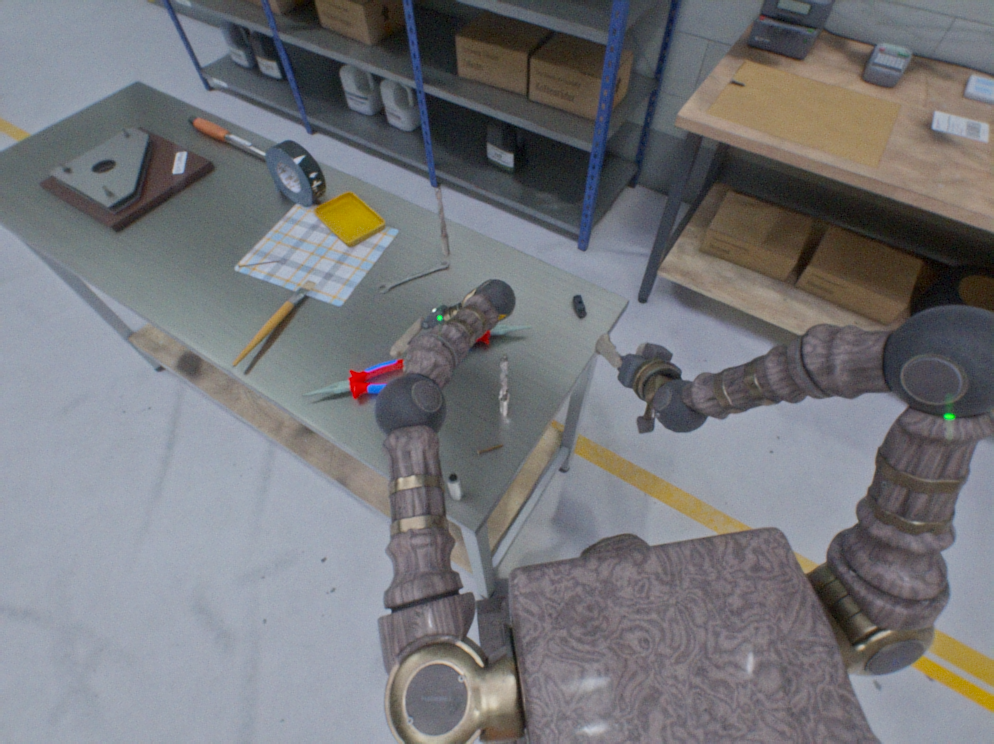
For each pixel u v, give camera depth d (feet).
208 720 4.768
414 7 8.799
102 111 5.003
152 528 5.735
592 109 6.834
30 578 5.440
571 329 3.559
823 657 1.612
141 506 5.870
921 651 1.766
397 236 4.058
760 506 5.899
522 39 6.989
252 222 4.140
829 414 6.557
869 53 5.816
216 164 4.551
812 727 1.520
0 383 6.762
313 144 9.662
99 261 3.898
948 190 4.499
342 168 9.269
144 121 4.912
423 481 1.995
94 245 3.991
